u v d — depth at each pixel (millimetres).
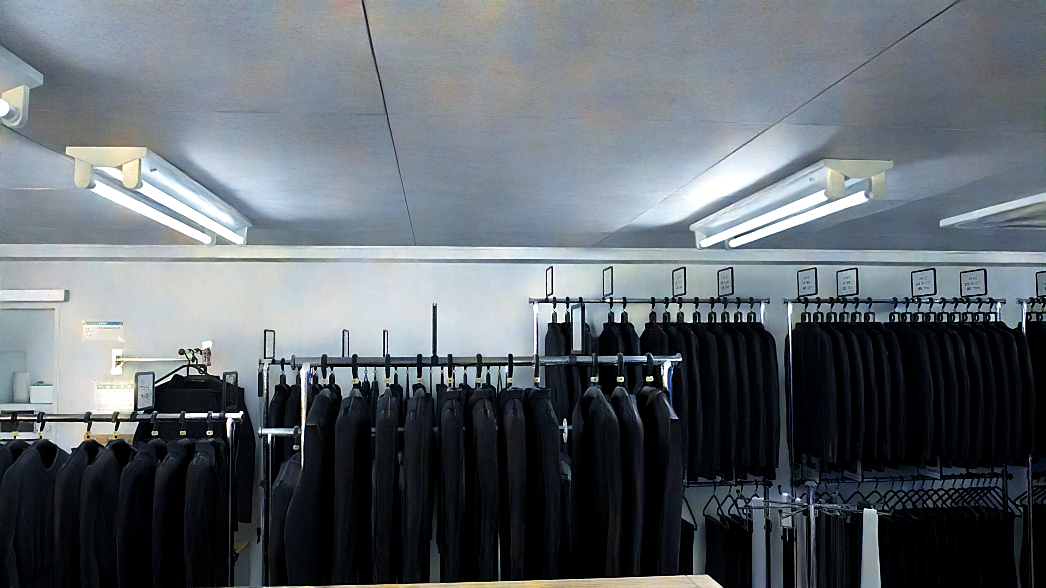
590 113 1943
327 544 1960
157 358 4450
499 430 2222
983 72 1639
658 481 2035
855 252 4645
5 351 6574
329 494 1972
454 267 4669
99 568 2455
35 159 2356
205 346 4511
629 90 1770
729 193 2948
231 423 2661
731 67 1623
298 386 4181
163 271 4522
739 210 3132
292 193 2914
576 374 4092
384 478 1894
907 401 4419
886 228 3811
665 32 1443
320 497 1924
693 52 1541
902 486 4822
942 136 2145
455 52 1539
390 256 4415
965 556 4414
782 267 4845
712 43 1494
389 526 1889
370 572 2508
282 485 2479
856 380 4224
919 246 4491
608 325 4366
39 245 4240
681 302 4453
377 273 4628
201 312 4526
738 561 4277
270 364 4251
